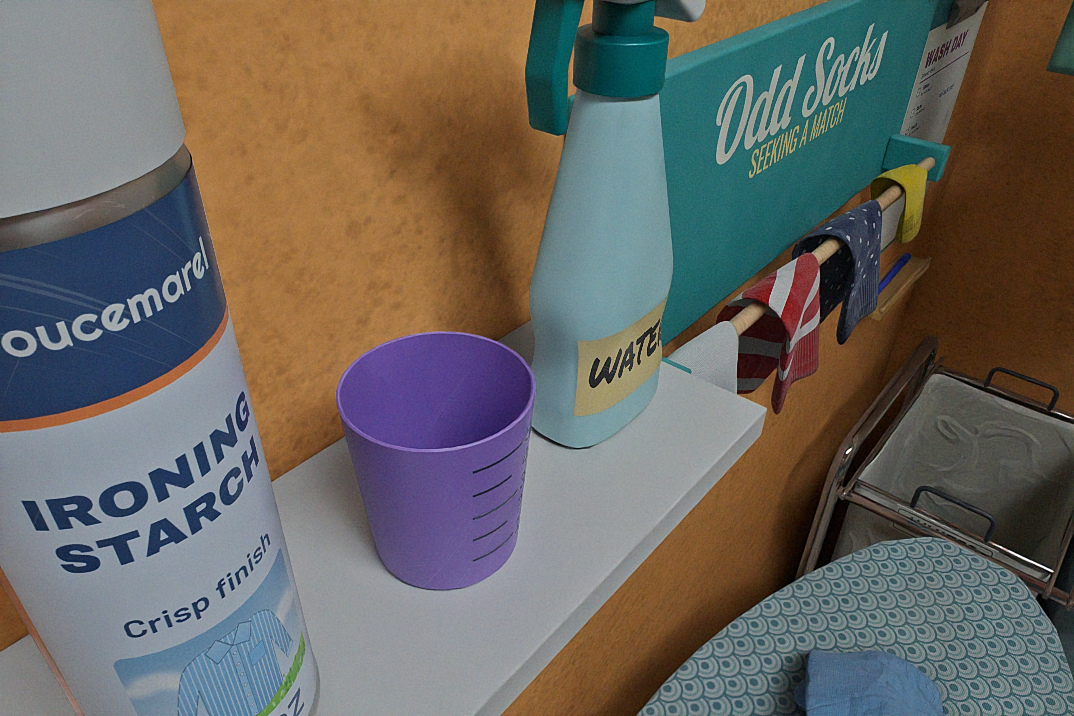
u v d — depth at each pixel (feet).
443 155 1.132
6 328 0.439
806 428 3.636
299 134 0.933
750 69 1.651
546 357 1.115
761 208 1.999
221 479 0.588
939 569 2.882
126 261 0.463
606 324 1.049
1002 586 2.824
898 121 2.654
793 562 4.768
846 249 2.332
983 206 3.938
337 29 0.918
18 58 0.382
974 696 2.473
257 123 0.885
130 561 0.559
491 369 0.985
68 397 0.475
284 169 0.936
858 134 2.375
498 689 0.860
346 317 1.107
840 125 2.219
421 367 0.998
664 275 1.114
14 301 0.433
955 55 3.068
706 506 2.859
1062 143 3.608
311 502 1.079
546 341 1.094
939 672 2.539
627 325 1.081
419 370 0.999
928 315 4.361
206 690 0.663
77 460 0.500
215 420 0.567
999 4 3.372
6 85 0.383
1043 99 3.581
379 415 0.988
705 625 3.585
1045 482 4.072
